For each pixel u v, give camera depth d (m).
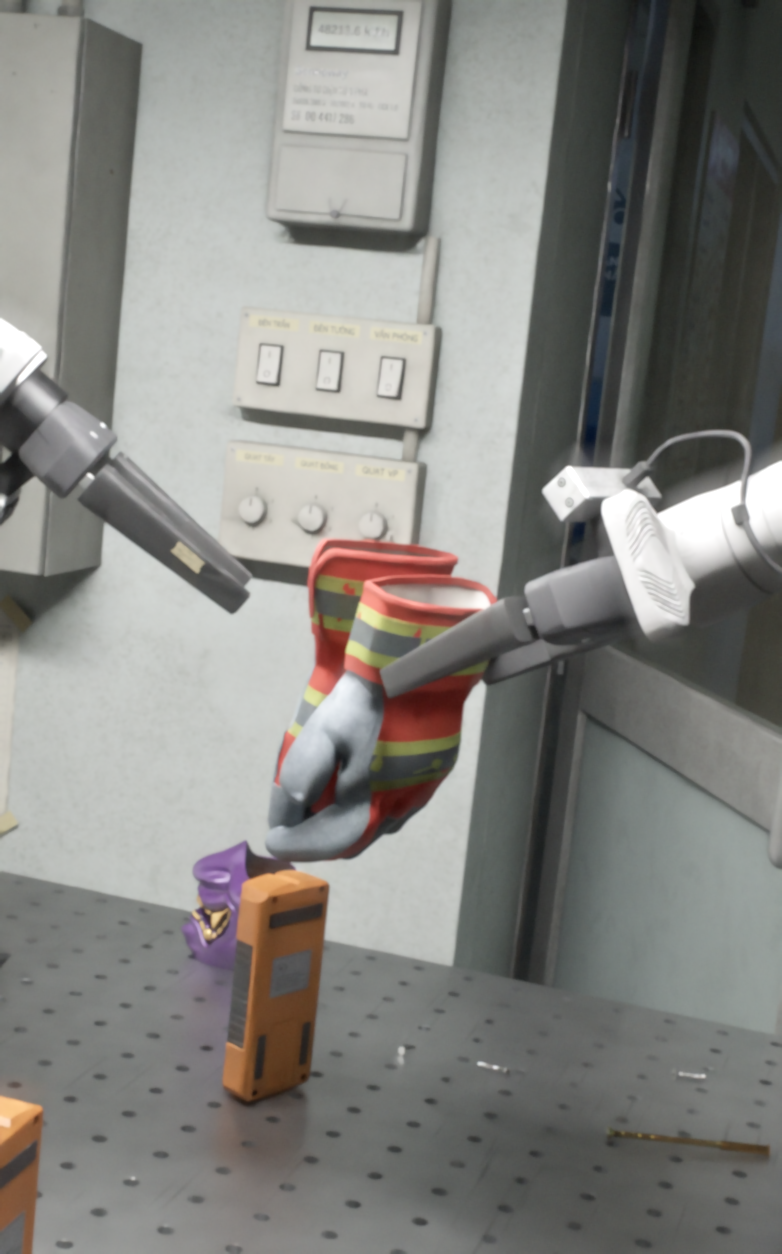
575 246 2.199
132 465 1.215
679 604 0.999
